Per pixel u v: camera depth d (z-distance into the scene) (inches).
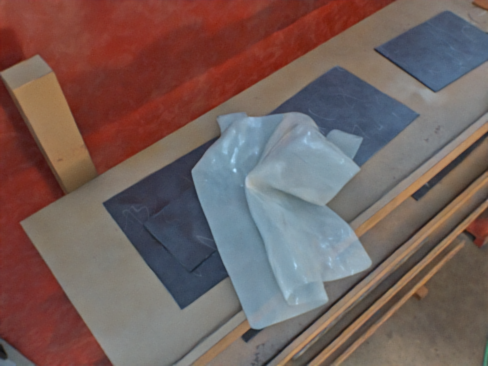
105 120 30.55
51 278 37.36
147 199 26.68
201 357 21.00
